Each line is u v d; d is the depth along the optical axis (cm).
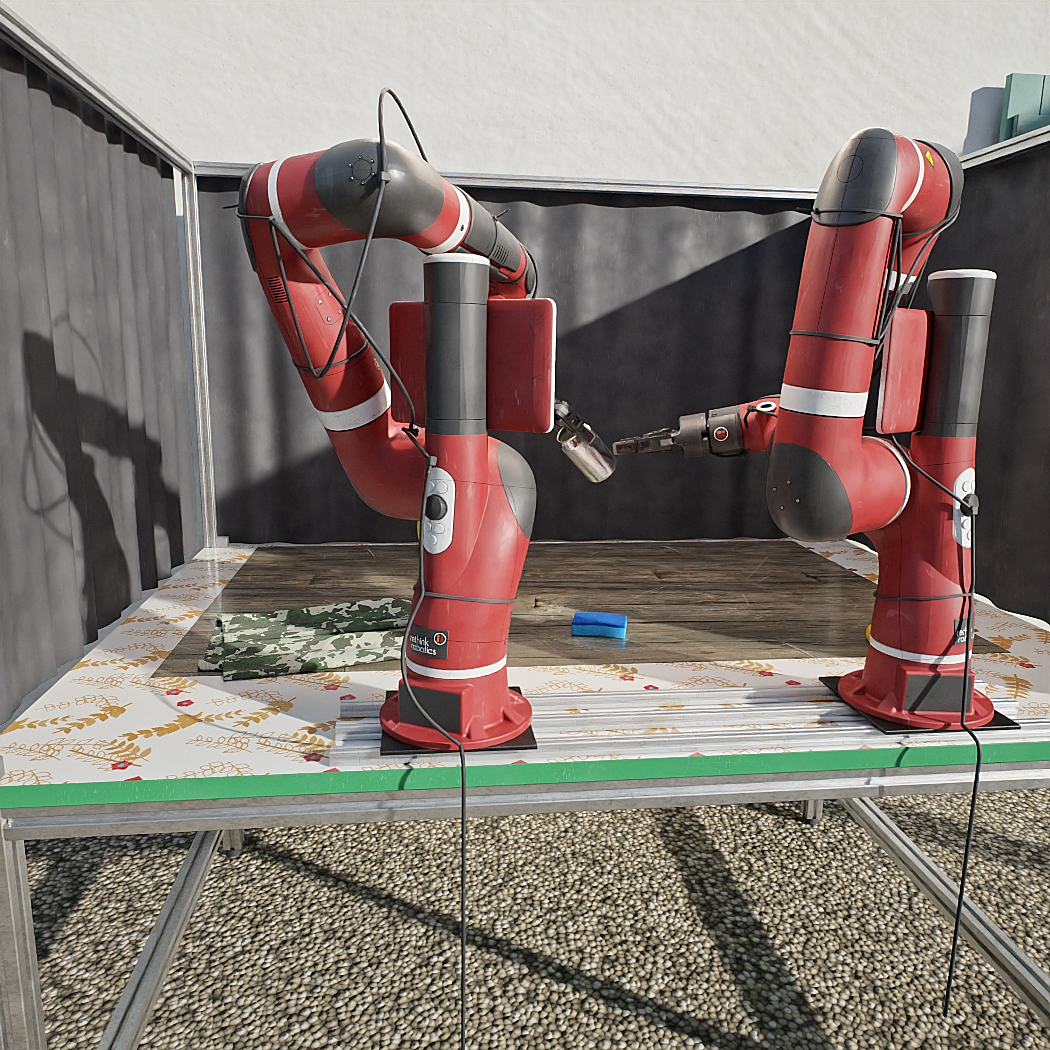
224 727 118.9
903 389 112.4
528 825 258.5
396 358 115.0
